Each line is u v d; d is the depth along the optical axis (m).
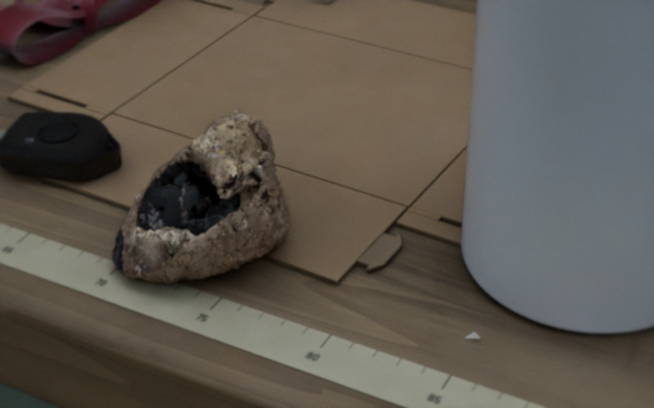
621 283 0.458
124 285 0.507
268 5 0.733
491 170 0.467
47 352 0.500
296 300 0.495
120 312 0.493
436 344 0.469
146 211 0.507
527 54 0.434
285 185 0.561
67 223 0.547
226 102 0.629
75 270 0.517
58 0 0.724
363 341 0.472
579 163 0.439
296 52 0.673
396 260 0.515
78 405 0.503
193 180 0.511
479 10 0.459
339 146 0.588
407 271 0.508
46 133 0.578
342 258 0.513
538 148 0.445
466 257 0.501
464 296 0.493
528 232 0.460
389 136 0.594
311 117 0.613
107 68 0.666
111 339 0.480
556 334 0.471
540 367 0.456
